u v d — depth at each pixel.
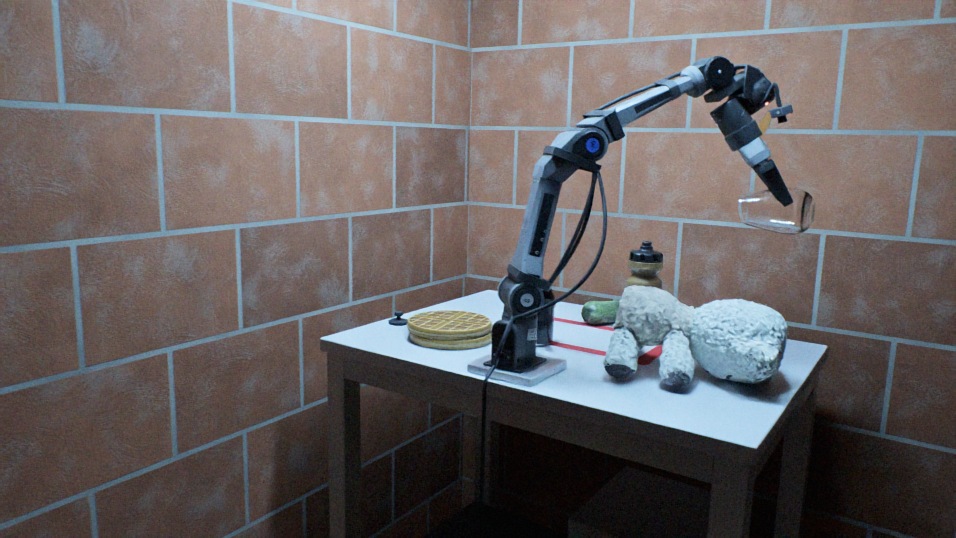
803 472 1.480
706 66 1.226
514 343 1.199
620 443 1.092
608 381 1.218
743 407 1.112
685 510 1.451
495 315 1.663
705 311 1.218
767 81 1.255
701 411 1.091
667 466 1.052
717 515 1.018
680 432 1.023
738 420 1.058
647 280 1.428
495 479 1.989
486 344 1.410
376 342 1.418
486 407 1.231
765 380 1.185
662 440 1.041
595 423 1.101
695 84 1.226
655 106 1.218
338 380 1.438
